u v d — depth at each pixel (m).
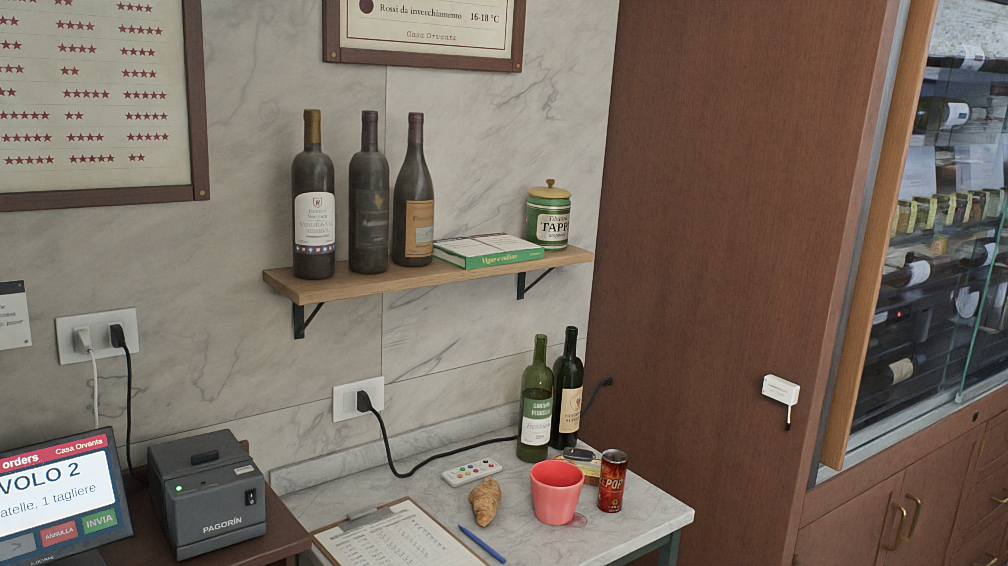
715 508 1.749
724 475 1.717
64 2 1.114
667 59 1.699
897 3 1.330
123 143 1.210
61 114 1.148
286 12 1.325
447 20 1.512
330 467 1.607
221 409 1.440
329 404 1.586
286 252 1.440
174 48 1.220
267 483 1.413
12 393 1.214
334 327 1.546
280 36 1.329
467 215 1.681
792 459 1.572
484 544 1.424
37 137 1.136
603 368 1.987
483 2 1.553
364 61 1.416
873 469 1.804
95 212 1.220
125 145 1.212
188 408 1.400
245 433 1.484
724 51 1.580
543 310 1.903
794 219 1.501
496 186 1.710
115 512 1.172
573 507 1.509
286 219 1.423
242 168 1.348
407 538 1.434
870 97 1.356
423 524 1.480
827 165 1.433
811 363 1.511
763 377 1.603
